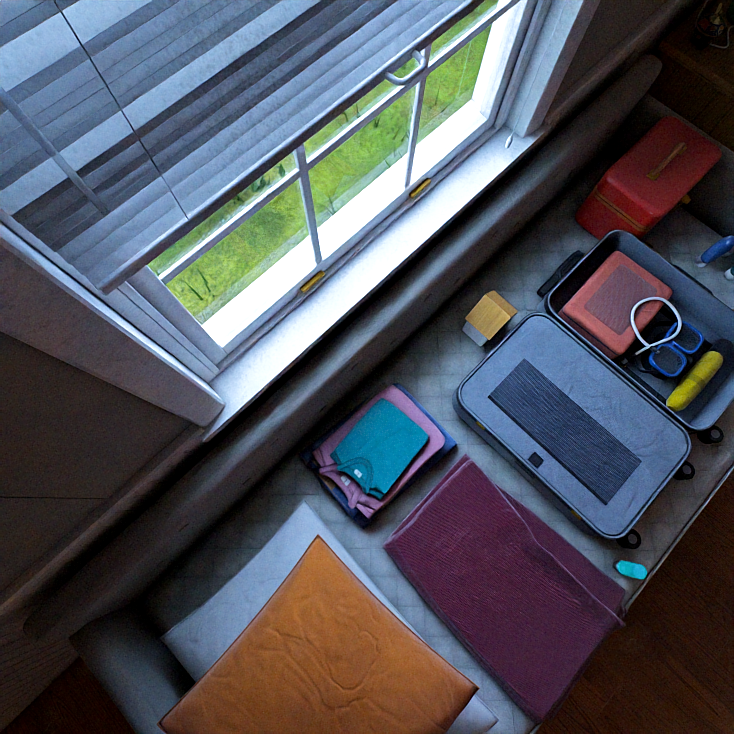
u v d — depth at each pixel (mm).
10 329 388
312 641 825
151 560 950
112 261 459
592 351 1162
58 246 397
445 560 1081
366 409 1149
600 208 1286
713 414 1143
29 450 554
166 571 1139
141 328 620
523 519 1118
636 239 1255
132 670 925
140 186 415
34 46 293
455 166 1042
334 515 1146
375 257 982
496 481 1174
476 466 1134
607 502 1060
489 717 964
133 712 879
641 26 1157
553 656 1026
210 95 405
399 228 1003
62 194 373
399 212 1000
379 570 1111
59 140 339
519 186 1120
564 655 1026
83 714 1472
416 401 1201
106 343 494
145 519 893
